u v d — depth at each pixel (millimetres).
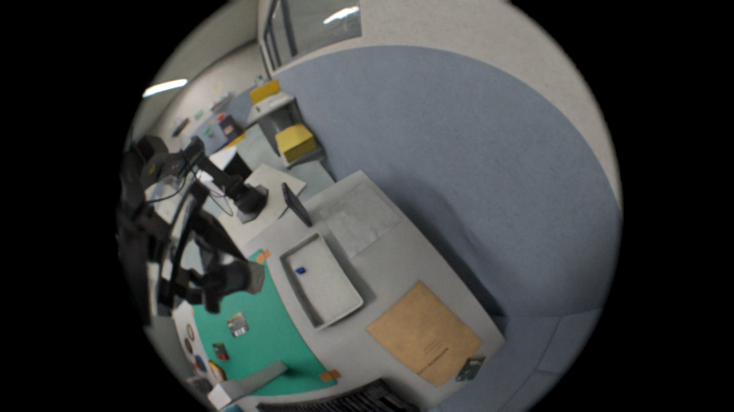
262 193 552
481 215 251
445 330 225
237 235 465
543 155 84
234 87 1696
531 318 146
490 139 155
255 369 152
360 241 343
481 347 181
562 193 71
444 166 279
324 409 102
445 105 185
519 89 64
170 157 59
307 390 147
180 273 52
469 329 214
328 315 259
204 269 900
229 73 1248
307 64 434
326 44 273
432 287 282
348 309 266
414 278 296
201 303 62
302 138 996
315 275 304
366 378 180
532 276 154
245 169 1074
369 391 142
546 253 118
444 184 308
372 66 234
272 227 372
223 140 2556
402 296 278
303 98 811
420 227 521
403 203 537
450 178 282
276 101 1018
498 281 263
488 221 239
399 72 201
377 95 299
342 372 189
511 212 178
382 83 257
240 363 147
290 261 320
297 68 548
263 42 732
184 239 56
